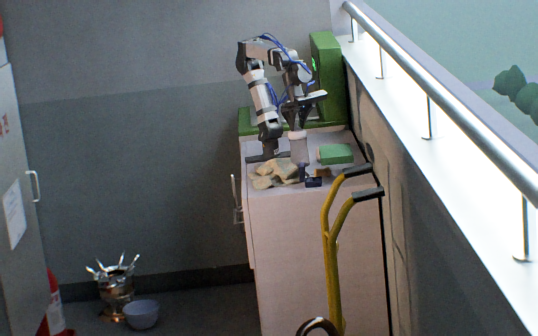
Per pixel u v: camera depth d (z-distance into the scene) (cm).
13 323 343.8
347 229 333.5
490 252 176.5
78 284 479.6
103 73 455.3
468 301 195.6
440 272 226.2
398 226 294.3
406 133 266.4
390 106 300.6
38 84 454.6
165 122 462.8
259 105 369.8
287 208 330.3
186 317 450.7
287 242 333.2
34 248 386.6
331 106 409.8
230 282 484.4
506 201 203.0
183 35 453.4
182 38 453.7
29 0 445.0
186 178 470.1
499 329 169.7
